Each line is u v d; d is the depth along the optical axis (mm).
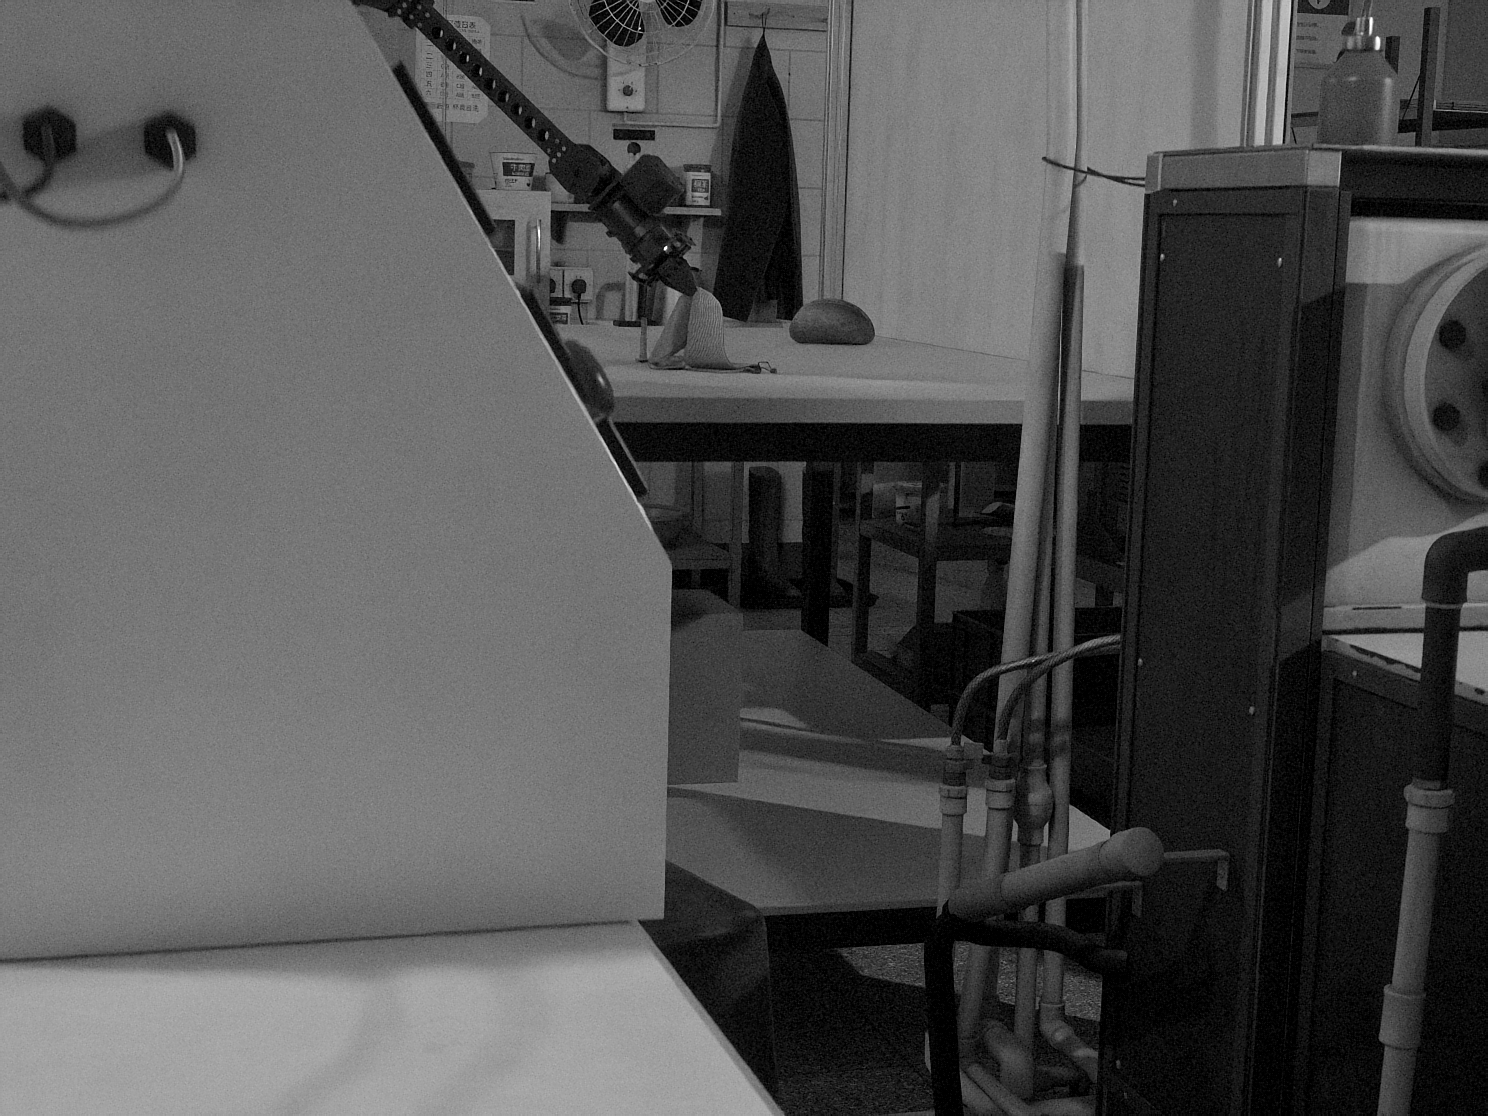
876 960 3259
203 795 806
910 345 3971
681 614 3277
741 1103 685
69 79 756
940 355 3662
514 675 832
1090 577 3698
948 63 3923
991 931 2464
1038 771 2645
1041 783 2649
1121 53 3205
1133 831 2091
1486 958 1850
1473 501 2139
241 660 802
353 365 798
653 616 844
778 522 6462
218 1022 741
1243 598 2135
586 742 844
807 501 4587
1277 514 2063
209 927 813
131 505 783
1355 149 2020
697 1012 769
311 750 814
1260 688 2098
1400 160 2211
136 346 776
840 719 3793
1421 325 2050
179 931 811
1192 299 2226
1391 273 2076
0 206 756
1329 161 2019
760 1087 724
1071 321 2576
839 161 4488
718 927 1926
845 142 4484
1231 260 2148
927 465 4442
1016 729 2615
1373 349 2083
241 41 770
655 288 6477
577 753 844
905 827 3111
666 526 6185
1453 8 9719
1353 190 2354
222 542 794
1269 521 2078
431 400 808
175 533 789
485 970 800
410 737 824
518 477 821
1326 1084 2096
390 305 798
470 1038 733
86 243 766
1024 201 3585
